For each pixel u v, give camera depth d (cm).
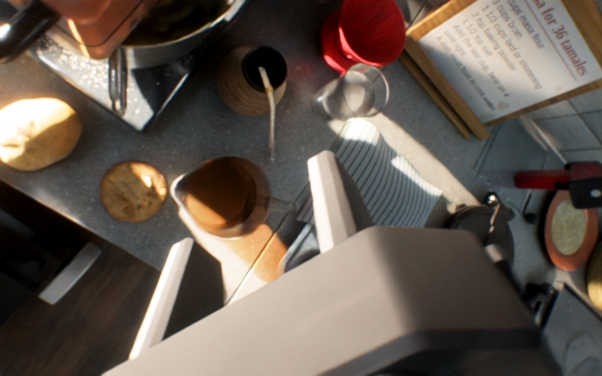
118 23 21.8
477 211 69.3
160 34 38.0
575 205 64.0
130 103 44.4
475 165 74.2
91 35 20.0
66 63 41.7
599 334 84.1
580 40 53.2
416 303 5.4
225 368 6.4
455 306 5.5
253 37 55.1
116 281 128.3
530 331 5.4
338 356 5.4
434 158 69.8
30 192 44.3
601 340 84.4
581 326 81.3
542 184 73.3
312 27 59.0
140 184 48.2
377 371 5.1
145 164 48.9
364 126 61.5
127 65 35.8
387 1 54.8
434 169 69.8
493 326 5.3
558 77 58.3
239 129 54.5
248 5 50.5
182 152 51.3
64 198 45.7
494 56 60.2
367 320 5.5
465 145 73.0
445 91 66.3
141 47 29.2
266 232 56.5
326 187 10.9
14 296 102.8
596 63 54.6
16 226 100.9
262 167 56.1
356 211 10.4
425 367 5.3
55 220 120.6
